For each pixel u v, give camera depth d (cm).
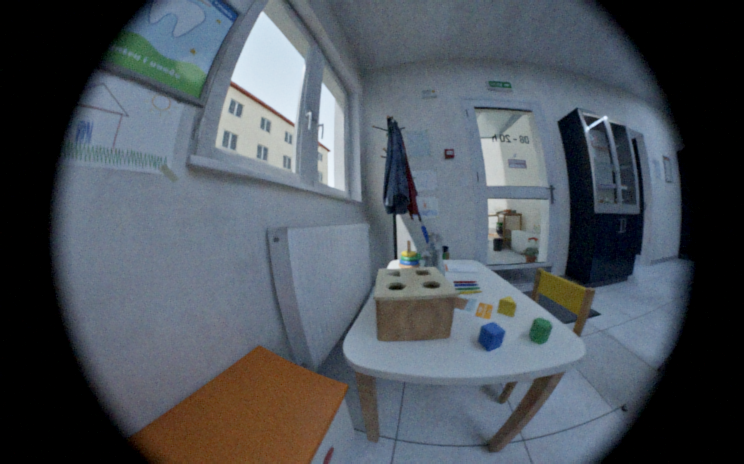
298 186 56.8
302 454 10.5
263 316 40.5
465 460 16.2
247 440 10.0
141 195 12.3
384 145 146.2
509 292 35.8
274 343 42.3
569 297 30.0
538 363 12.8
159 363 10.6
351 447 24.6
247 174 34.9
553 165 96.2
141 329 9.8
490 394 35.7
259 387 21.5
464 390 41.1
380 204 153.3
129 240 10.5
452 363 18.3
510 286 39.2
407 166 122.8
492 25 59.4
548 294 40.1
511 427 15.2
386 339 25.4
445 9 57.5
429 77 123.0
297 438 13.0
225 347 26.2
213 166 25.3
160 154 14.5
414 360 20.3
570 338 13.6
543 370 11.5
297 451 10.8
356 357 21.7
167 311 15.7
